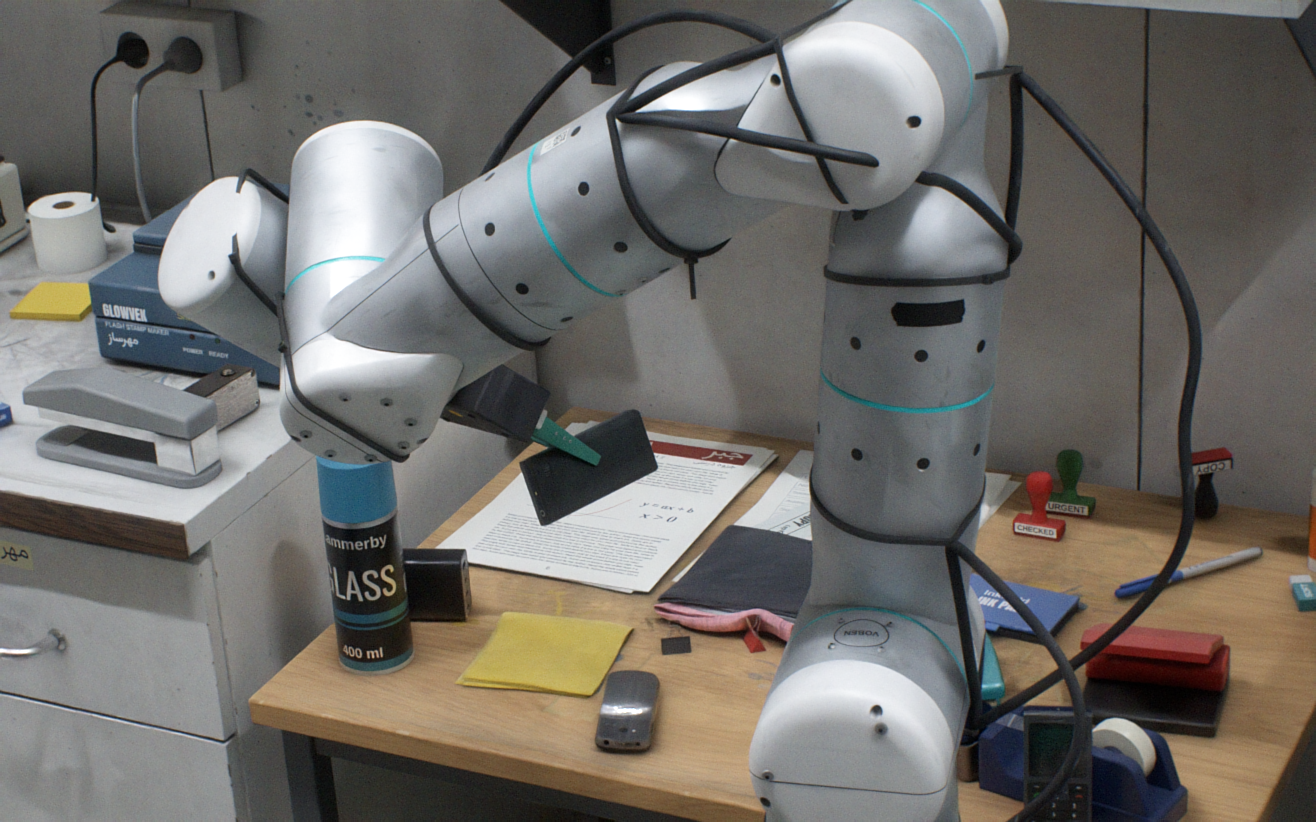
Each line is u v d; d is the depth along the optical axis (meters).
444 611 2.476
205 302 1.823
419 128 2.827
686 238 1.601
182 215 1.875
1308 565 2.446
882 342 1.626
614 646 2.409
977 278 1.606
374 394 1.707
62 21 2.985
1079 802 2.085
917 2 1.552
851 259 1.620
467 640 2.453
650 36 2.656
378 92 2.831
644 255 1.614
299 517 2.504
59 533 2.412
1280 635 2.350
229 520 2.403
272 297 1.832
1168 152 2.461
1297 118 2.393
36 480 2.439
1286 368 2.496
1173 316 2.526
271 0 2.845
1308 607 2.380
